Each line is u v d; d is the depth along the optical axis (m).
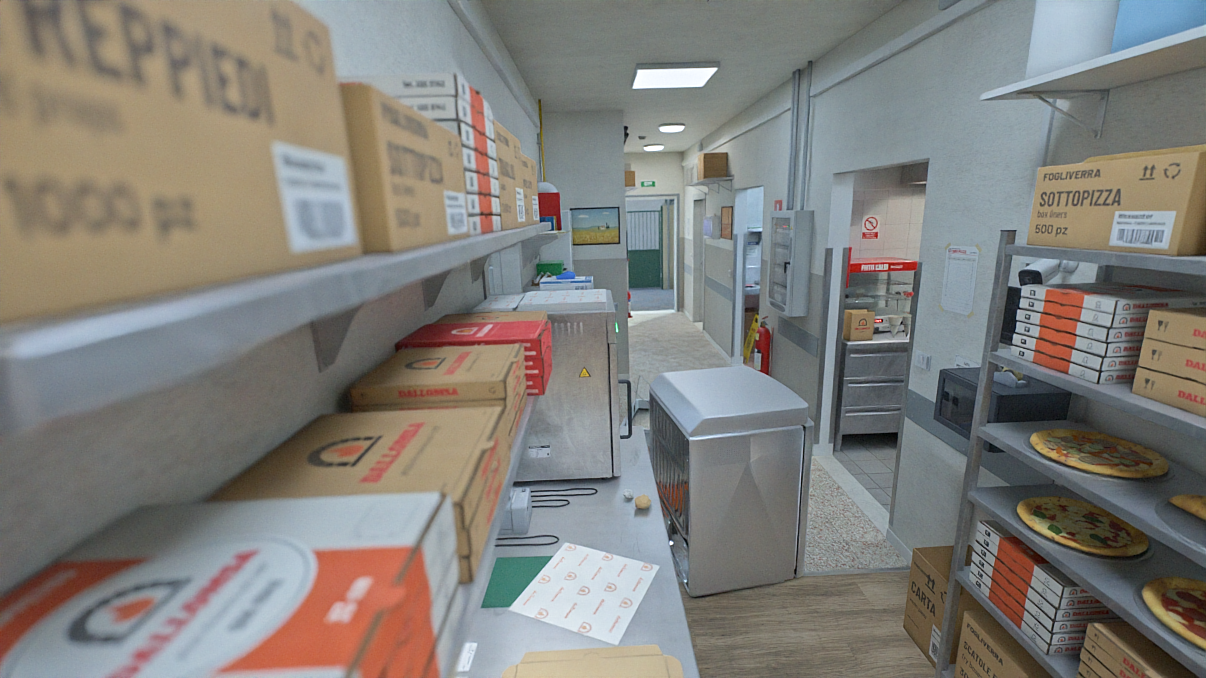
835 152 3.539
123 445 0.558
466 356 1.163
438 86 0.848
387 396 0.979
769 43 3.352
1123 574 1.399
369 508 0.546
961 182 2.339
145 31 0.257
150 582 0.444
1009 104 2.054
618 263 5.787
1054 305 1.488
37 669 0.359
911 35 2.593
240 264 0.321
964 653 1.912
